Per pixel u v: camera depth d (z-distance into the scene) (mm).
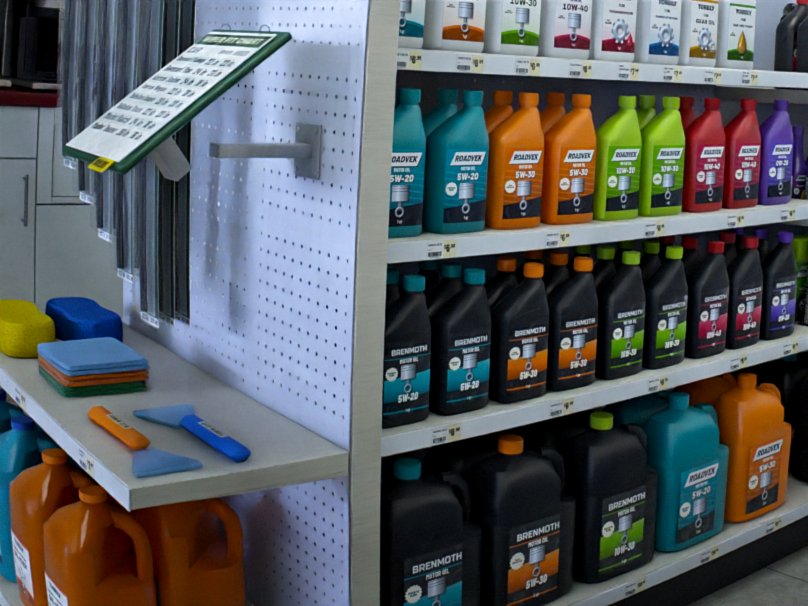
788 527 2347
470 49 1819
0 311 1788
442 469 1836
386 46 1561
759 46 2875
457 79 2154
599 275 2060
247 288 1726
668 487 2052
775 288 2346
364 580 1506
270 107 1709
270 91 1713
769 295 2342
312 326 1584
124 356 1661
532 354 1830
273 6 1726
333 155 1573
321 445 1512
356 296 1518
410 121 1701
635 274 2036
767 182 2380
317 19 1631
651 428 2097
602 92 2449
